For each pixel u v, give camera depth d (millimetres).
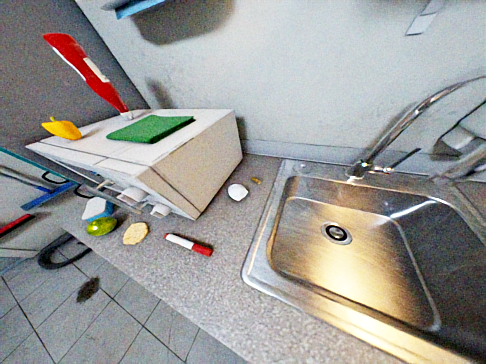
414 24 223
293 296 240
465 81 187
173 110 474
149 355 683
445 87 209
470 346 236
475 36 215
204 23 317
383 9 224
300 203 555
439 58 244
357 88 316
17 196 1023
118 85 500
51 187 1161
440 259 323
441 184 181
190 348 686
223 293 255
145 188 225
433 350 184
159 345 705
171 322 764
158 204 315
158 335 732
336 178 445
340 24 251
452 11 206
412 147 377
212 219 381
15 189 1008
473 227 292
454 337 257
